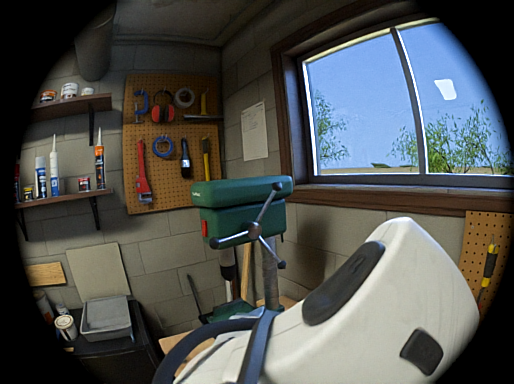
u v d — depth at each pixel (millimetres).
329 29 636
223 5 826
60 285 772
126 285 1023
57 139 761
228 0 788
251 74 1060
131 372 628
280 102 901
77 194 716
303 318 52
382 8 441
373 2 445
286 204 980
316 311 50
